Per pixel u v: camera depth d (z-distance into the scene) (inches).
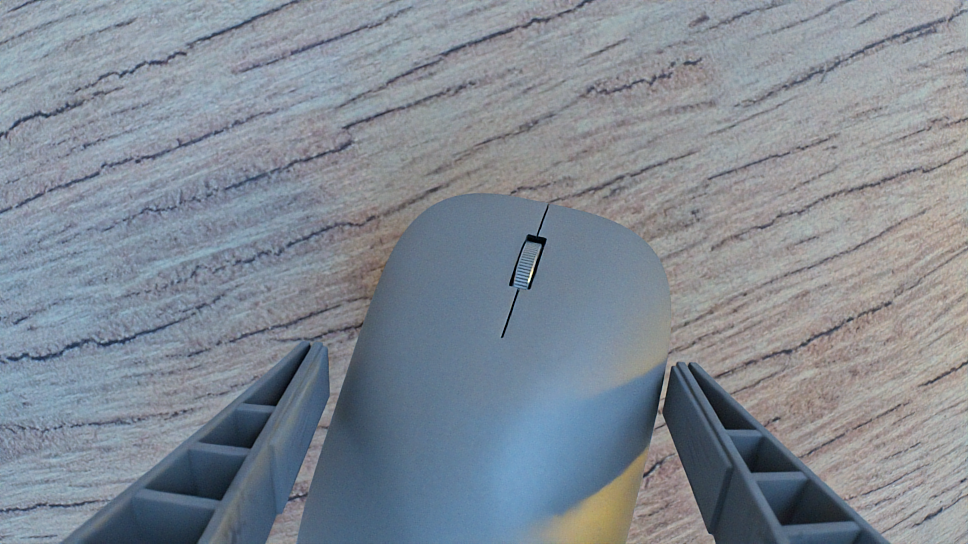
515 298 4.65
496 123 6.31
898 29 6.34
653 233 6.55
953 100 6.48
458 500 3.85
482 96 6.27
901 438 7.08
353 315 6.53
